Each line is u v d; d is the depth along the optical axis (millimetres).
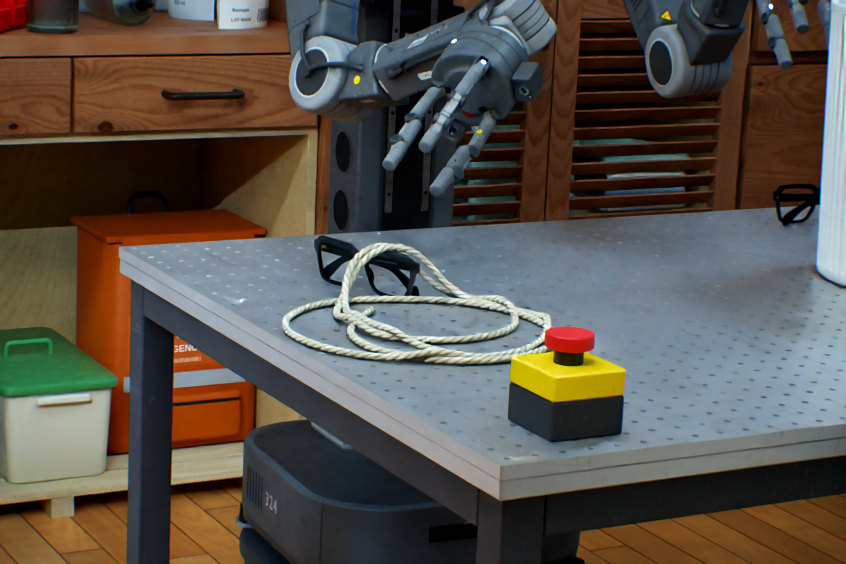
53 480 3564
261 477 3066
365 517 2867
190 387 3756
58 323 3965
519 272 2251
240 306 2040
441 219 3113
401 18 3013
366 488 2947
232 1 3532
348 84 2591
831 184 2258
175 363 3731
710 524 3657
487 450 1615
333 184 3125
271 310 2030
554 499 1624
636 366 1888
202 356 3753
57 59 3323
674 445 1654
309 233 3626
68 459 3562
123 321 3667
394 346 1915
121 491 3685
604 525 1653
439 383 1798
